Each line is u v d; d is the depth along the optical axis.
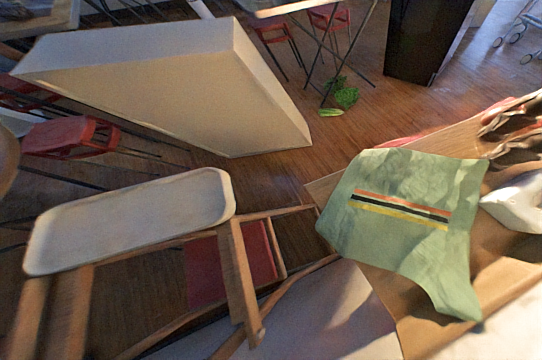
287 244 0.955
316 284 0.603
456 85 1.519
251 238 0.459
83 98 0.568
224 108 0.739
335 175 0.321
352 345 0.238
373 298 0.335
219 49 0.507
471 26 1.940
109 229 0.311
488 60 1.675
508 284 0.204
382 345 0.215
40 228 0.302
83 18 1.906
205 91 0.637
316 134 1.285
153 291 0.861
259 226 0.473
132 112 0.667
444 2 0.920
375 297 0.336
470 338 0.173
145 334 0.789
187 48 0.509
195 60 0.513
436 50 1.169
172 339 0.763
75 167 1.164
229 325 0.595
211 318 0.814
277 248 0.466
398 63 1.381
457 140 0.356
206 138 0.927
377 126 1.318
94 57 0.490
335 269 0.687
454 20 0.976
